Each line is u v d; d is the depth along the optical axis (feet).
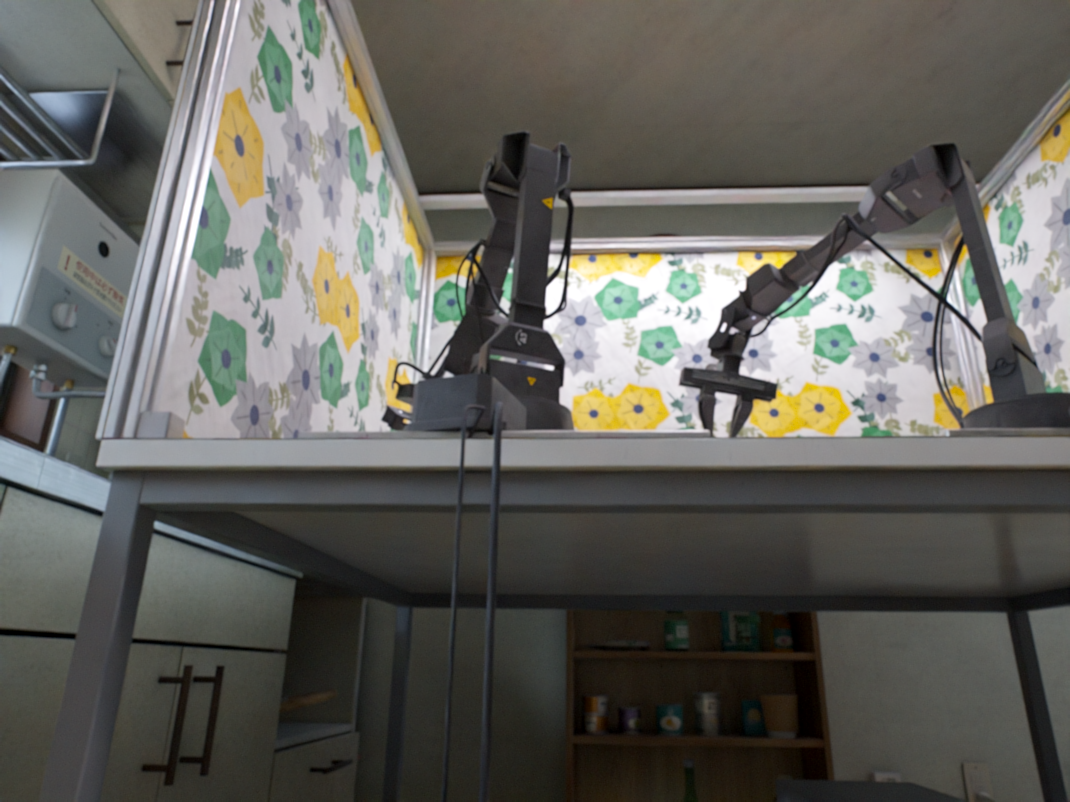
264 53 3.239
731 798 6.742
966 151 8.348
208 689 3.662
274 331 3.337
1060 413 2.455
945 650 7.112
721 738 6.272
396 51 7.110
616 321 6.205
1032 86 7.425
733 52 7.066
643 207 9.038
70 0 3.872
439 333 6.255
